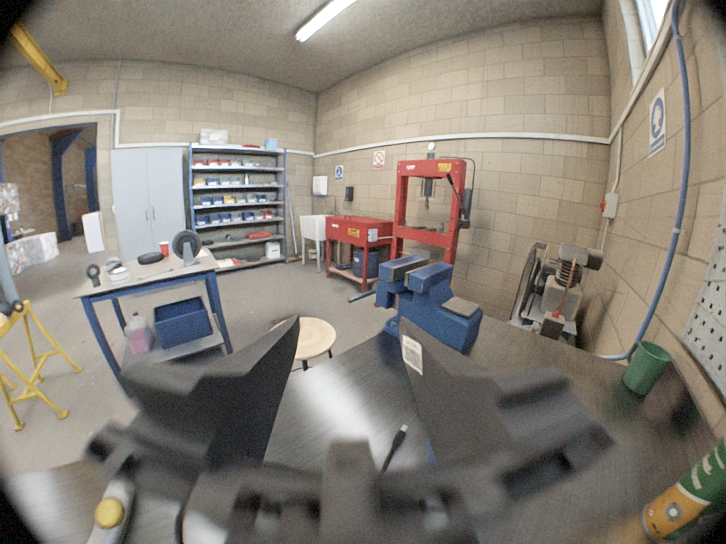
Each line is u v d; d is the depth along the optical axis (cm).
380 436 26.7
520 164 177.3
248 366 6.7
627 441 18.1
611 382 30.9
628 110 67.0
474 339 48.4
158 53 152.3
